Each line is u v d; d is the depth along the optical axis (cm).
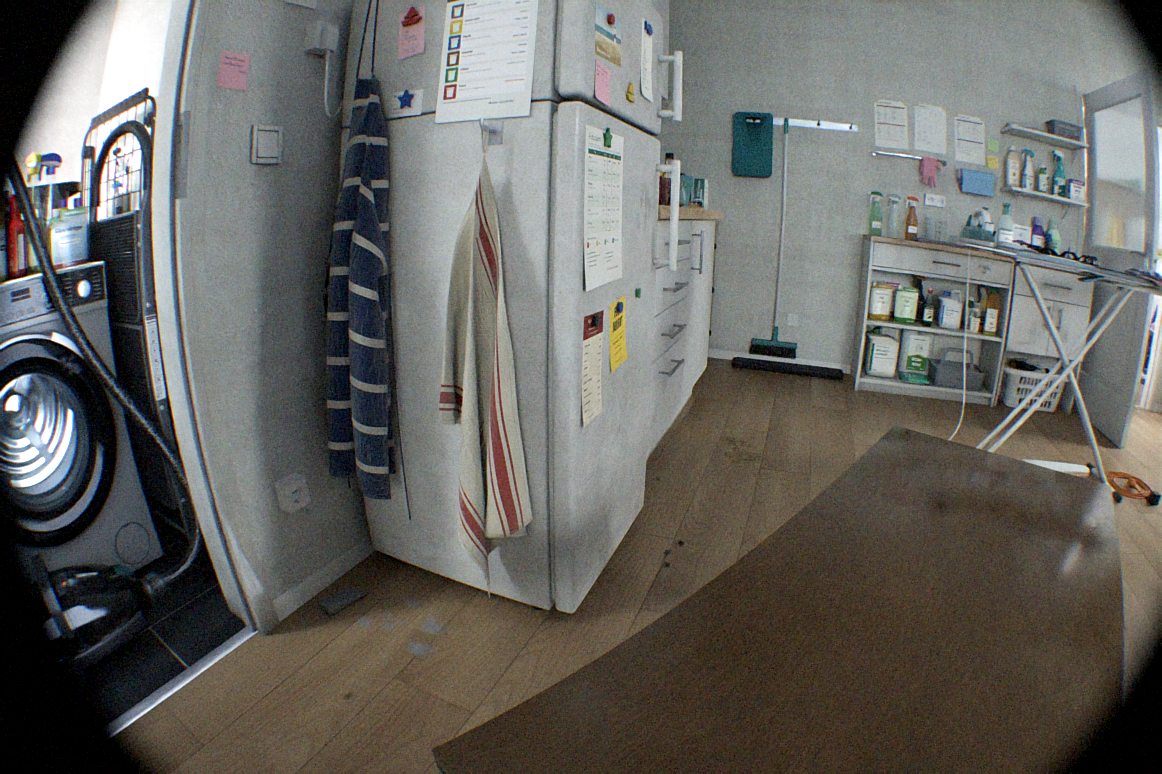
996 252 170.6
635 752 41.4
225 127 82.2
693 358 239.0
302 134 102.0
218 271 87.8
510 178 97.5
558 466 107.6
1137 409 251.1
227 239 88.7
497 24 91.2
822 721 43.3
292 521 111.5
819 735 41.5
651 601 127.6
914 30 262.0
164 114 73.7
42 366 75.4
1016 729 35.1
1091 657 40.4
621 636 114.9
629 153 116.7
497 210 99.8
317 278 114.5
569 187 94.2
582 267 99.4
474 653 106.5
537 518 112.4
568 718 45.5
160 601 97.9
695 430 237.1
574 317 99.7
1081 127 219.4
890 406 268.7
